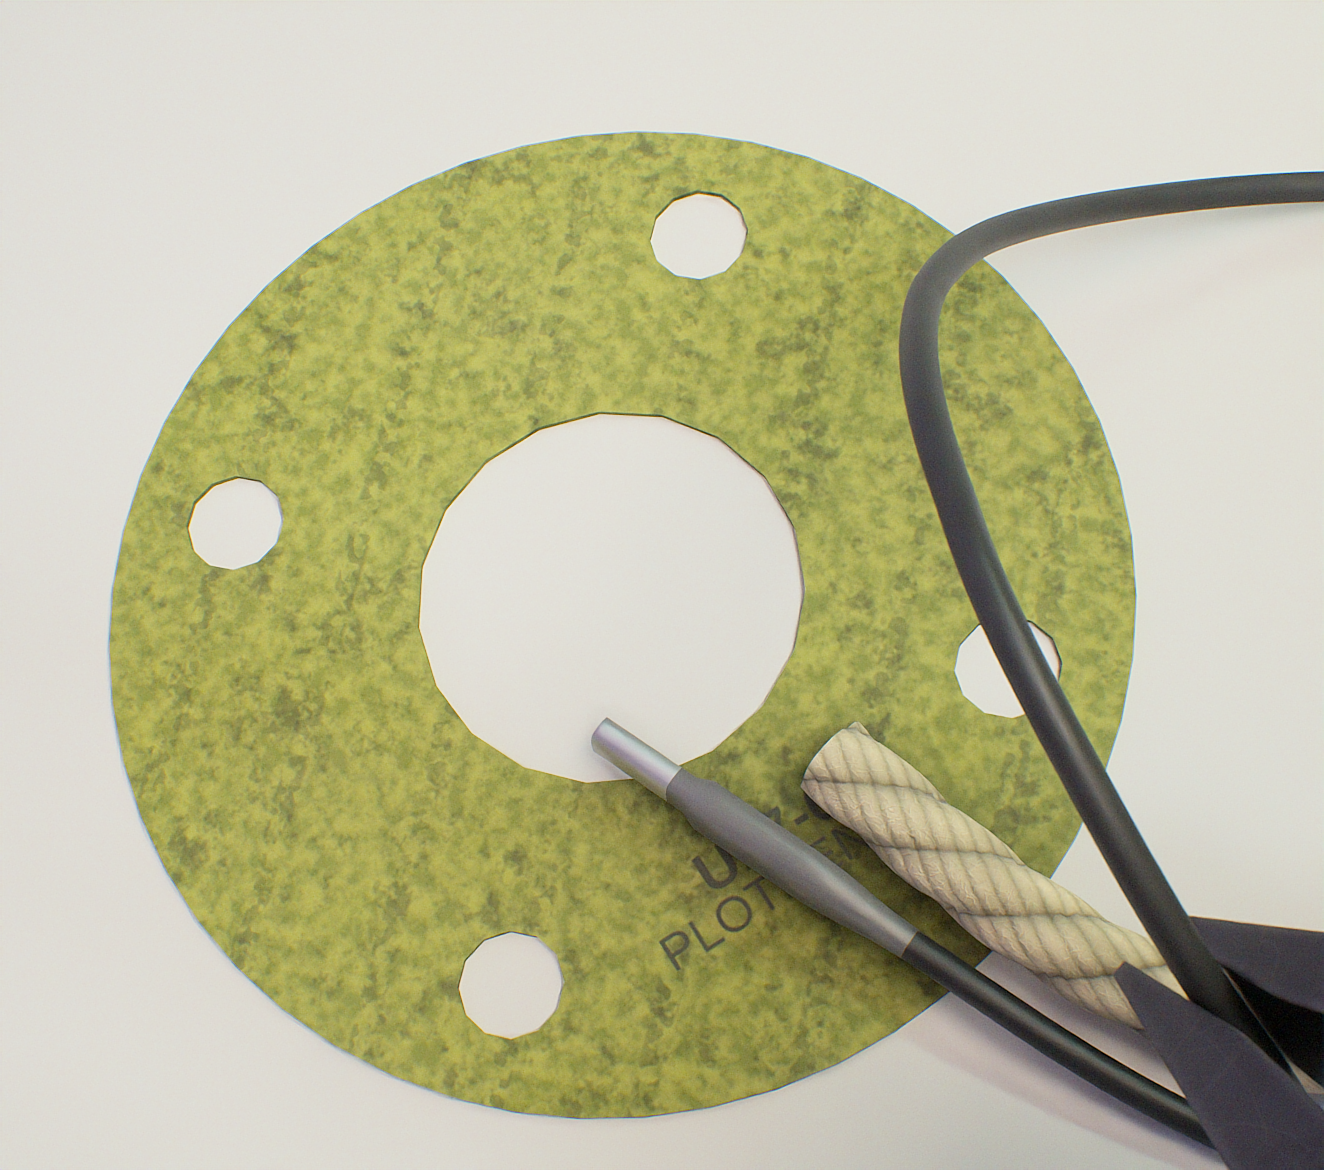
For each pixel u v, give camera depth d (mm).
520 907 250
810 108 276
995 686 252
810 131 275
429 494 266
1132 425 259
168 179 284
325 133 284
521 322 271
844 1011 242
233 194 283
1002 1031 241
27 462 275
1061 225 240
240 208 282
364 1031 248
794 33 279
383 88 284
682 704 256
